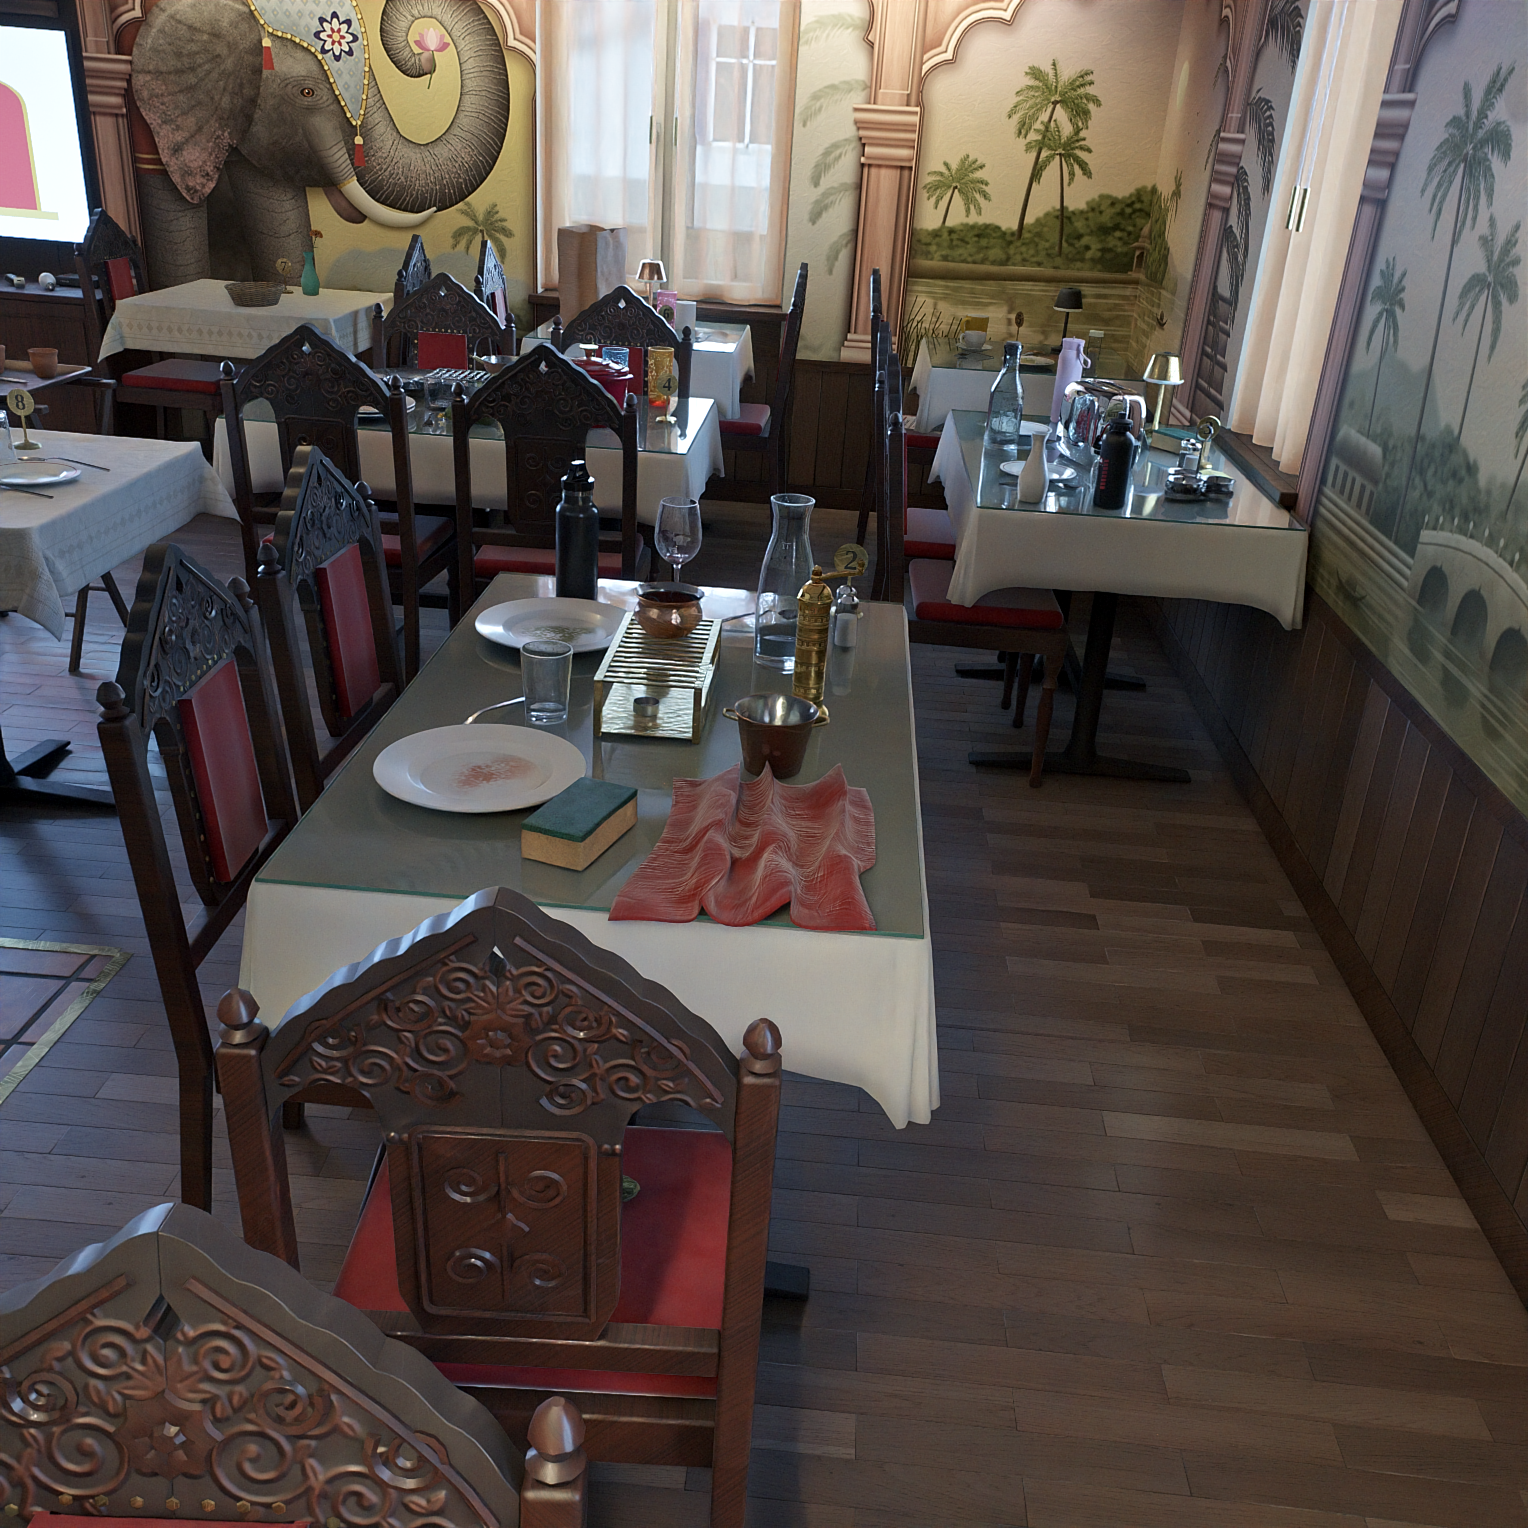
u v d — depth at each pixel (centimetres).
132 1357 77.8
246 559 375.4
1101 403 374.8
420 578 381.9
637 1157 168.2
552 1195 121.7
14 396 331.1
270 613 222.8
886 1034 165.1
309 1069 115.6
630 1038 113.4
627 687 221.7
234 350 537.6
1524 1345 215.3
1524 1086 227.5
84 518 296.5
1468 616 260.6
